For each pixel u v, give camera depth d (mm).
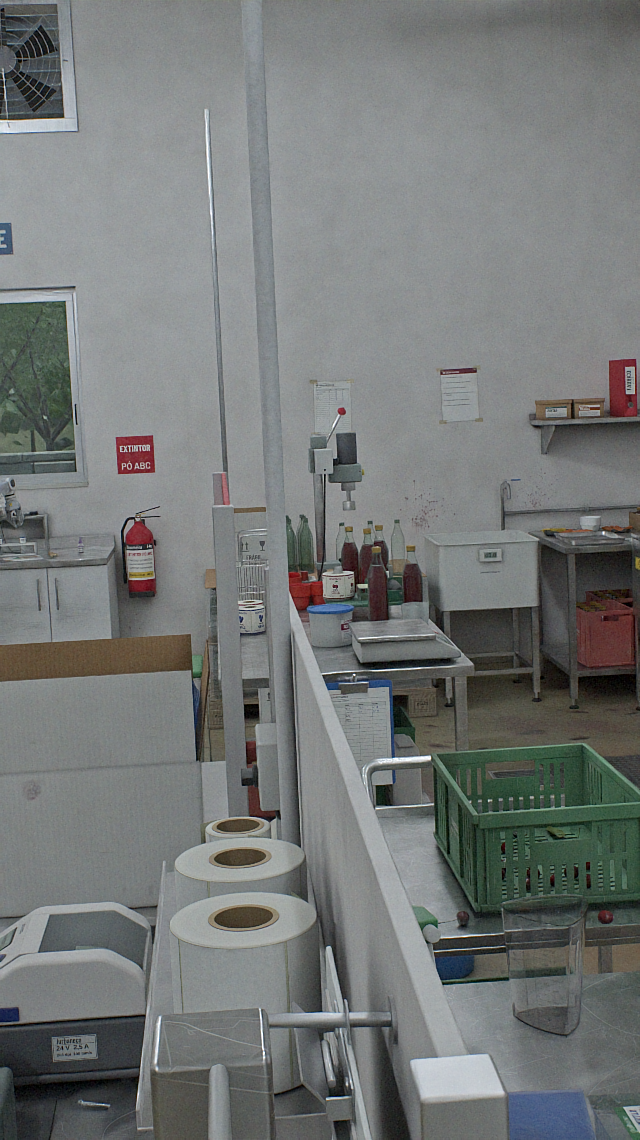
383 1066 713
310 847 1310
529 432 8102
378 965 711
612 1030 1863
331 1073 633
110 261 7807
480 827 2263
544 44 7845
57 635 7425
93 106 7700
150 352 7884
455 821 2461
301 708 1341
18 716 2045
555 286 8012
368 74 7792
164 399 7921
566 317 8039
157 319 7865
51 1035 1755
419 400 8032
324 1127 897
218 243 7840
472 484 8114
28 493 7927
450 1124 468
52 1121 1682
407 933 622
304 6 7722
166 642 2366
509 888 2288
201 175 7789
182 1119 287
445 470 8092
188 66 7713
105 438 7922
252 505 8031
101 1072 1767
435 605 7716
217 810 2586
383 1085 718
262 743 1789
